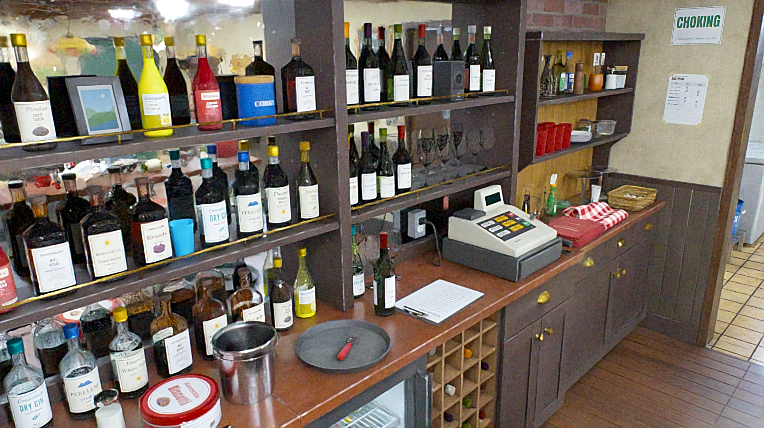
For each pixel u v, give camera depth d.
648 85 3.311
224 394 1.450
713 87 3.070
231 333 1.513
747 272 4.502
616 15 3.356
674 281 3.440
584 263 2.700
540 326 2.365
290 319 1.810
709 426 2.695
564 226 2.750
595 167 3.480
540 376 2.467
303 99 1.679
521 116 2.599
